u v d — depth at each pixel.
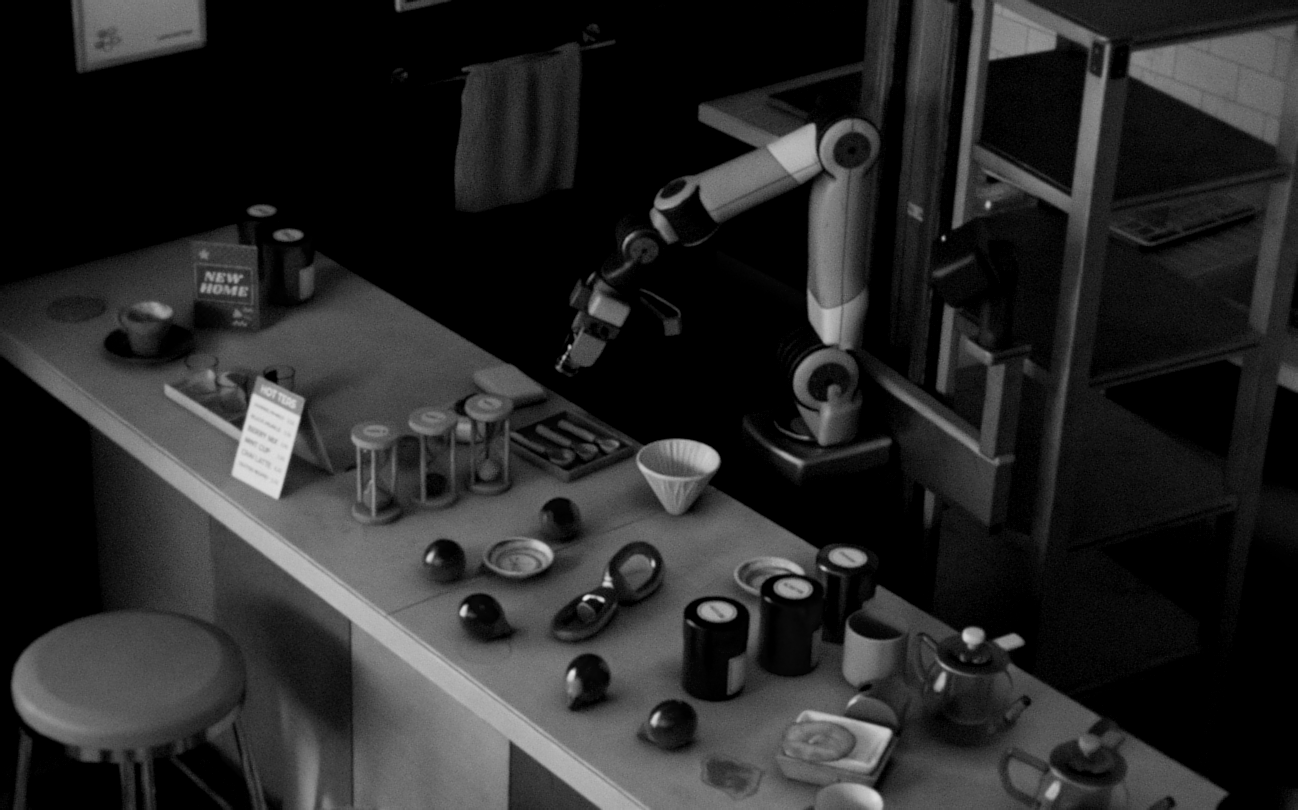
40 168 4.227
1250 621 4.414
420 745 3.867
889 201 3.774
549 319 5.106
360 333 4.146
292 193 4.580
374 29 4.563
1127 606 3.998
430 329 4.169
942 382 3.756
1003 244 3.448
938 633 3.405
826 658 3.340
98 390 3.931
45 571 4.537
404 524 3.605
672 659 3.323
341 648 3.978
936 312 3.718
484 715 3.256
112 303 4.209
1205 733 3.980
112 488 4.465
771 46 5.226
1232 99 4.902
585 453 3.795
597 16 4.892
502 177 4.774
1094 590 4.037
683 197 3.556
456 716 3.761
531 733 3.180
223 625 4.273
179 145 4.387
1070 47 3.926
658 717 3.119
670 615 3.418
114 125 4.289
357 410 3.907
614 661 3.313
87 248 4.344
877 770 3.058
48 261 4.304
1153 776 3.133
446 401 3.945
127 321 4.000
